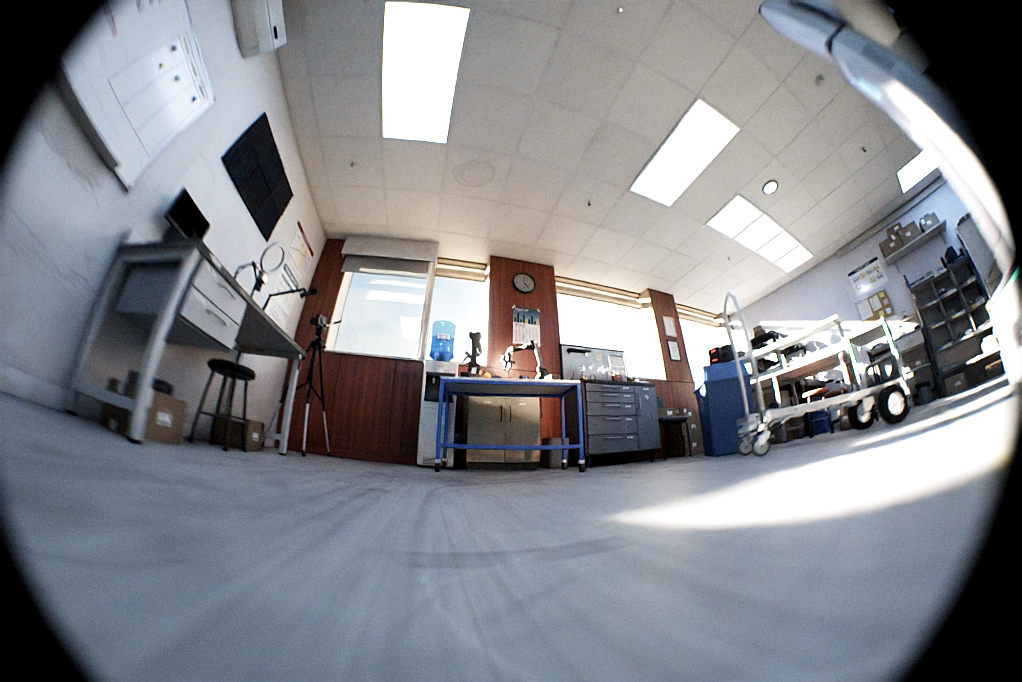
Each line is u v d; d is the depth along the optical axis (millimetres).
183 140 739
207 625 73
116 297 613
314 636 108
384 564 257
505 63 1445
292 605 135
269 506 382
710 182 2194
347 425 2590
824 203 1867
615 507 593
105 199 421
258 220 1693
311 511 422
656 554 270
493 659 115
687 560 231
